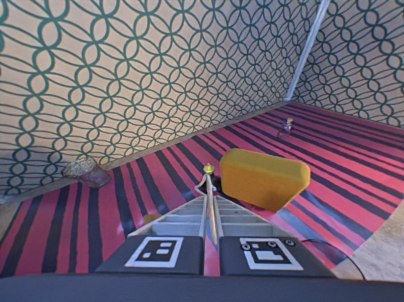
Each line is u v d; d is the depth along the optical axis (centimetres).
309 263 5.1
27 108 32.2
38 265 28.7
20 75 28.5
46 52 28.1
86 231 33.1
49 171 44.3
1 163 36.9
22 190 44.3
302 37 56.4
